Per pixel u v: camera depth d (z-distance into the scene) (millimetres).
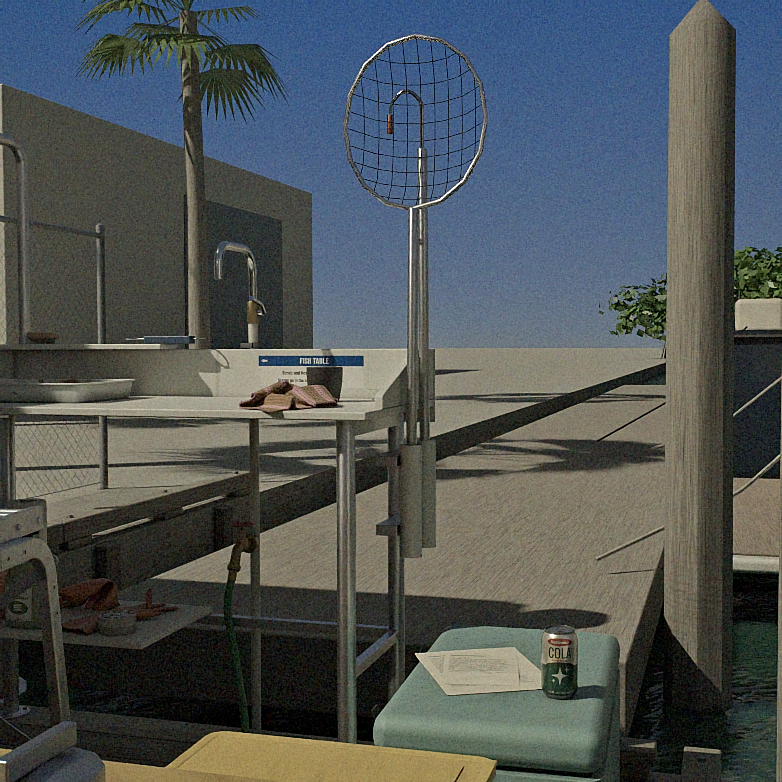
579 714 1932
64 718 2239
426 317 2666
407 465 2553
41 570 2154
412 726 1914
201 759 1814
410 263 2572
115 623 2683
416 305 2574
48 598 2171
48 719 3108
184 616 2875
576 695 2036
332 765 1779
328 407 2517
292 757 1814
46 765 678
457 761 1801
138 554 6248
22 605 2754
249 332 3041
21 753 659
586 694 2042
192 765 1789
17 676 3150
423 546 2686
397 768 1766
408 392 2574
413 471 2554
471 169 2537
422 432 2682
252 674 3078
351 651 2431
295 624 2881
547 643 2012
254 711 3079
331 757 1814
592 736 1849
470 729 1892
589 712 1943
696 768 2529
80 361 3173
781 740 2205
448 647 2358
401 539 2573
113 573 5865
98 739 2949
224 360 3042
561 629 2033
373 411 2392
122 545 6083
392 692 2802
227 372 3041
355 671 2443
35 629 2752
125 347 3033
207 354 3056
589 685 2095
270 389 2518
